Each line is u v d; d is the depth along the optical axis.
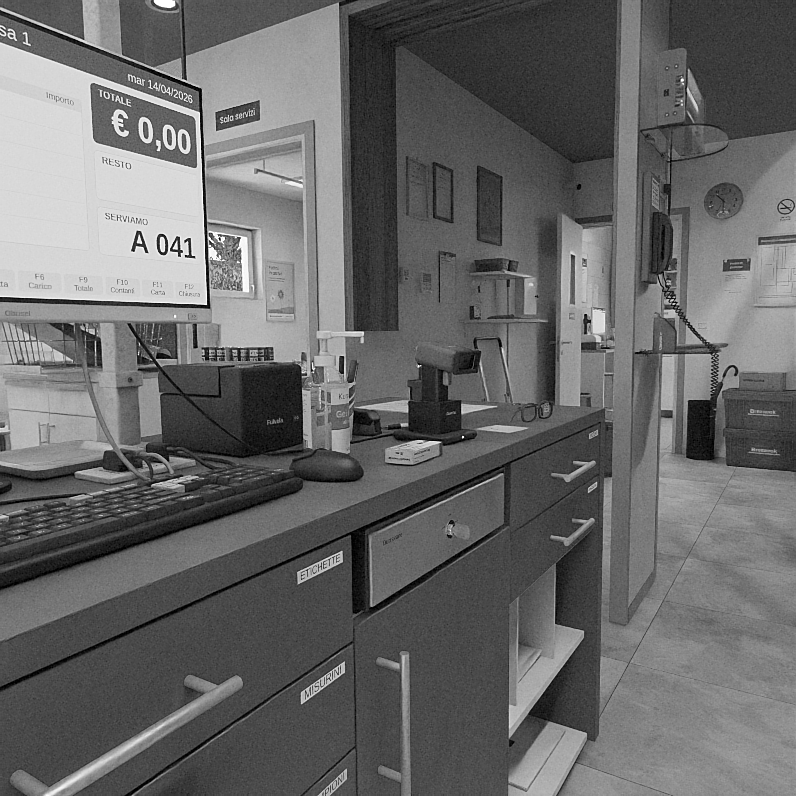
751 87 4.292
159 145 0.840
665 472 5.139
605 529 3.687
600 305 8.630
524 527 1.191
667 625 2.483
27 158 0.701
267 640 0.626
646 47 2.370
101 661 0.477
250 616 0.605
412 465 0.944
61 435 3.724
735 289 5.557
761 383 5.228
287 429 1.090
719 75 4.082
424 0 3.001
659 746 1.763
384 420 1.431
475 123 4.412
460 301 4.337
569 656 1.563
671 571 3.036
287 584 0.647
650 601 2.704
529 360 5.445
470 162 4.374
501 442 1.131
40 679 0.439
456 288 4.281
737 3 3.181
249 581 0.602
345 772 0.744
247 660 0.604
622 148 2.337
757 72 4.041
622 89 2.319
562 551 1.386
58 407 3.715
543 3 3.009
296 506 0.728
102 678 0.478
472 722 1.034
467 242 4.387
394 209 3.515
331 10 3.153
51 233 0.727
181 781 0.545
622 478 2.440
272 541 0.623
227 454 1.028
